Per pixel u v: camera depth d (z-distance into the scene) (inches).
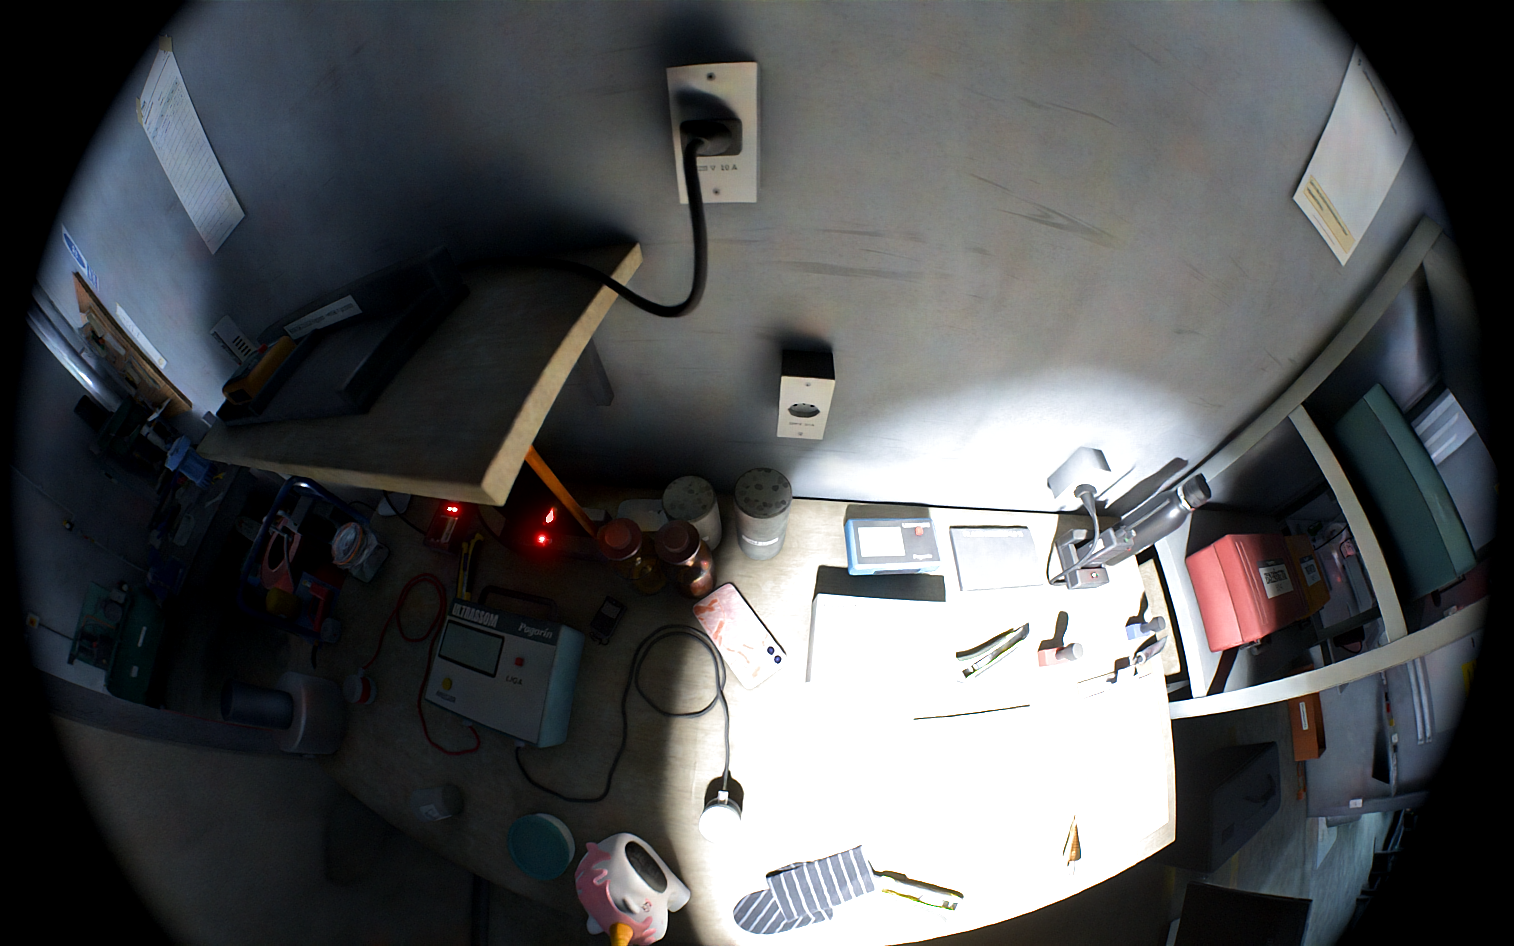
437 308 8.43
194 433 25.32
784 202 9.49
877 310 12.53
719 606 20.07
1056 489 19.24
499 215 9.44
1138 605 18.61
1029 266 9.67
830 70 5.93
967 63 4.95
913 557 20.07
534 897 10.37
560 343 7.46
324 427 6.48
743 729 16.67
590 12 4.36
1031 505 23.30
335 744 12.21
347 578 18.27
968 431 17.57
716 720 16.91
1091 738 14.16
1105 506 22.43
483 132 6.78
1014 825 12.28
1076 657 15.08
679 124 6.43
